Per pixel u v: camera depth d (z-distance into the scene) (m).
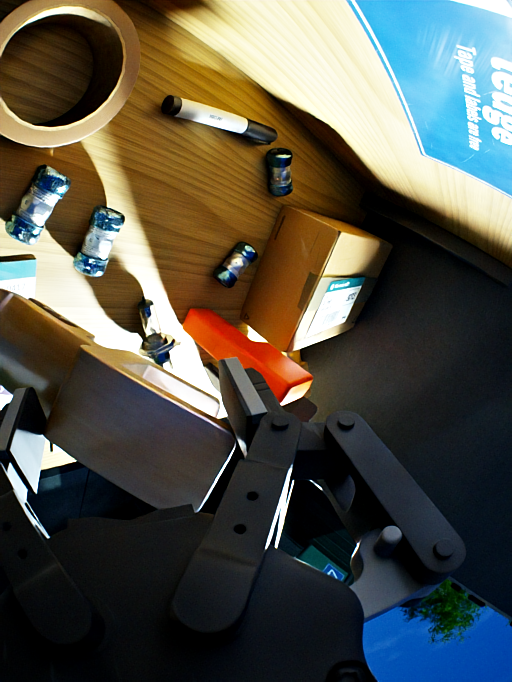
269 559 0.060
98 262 0.249
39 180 0.182
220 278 0.384
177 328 0.409
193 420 0.113
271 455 0.086
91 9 0.112
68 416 0.113
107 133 0.215
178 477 0.111
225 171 0.322
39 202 0.188
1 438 0.086
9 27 0.089
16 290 0.229
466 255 0.467
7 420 0.094
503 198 0.227
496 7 0.054
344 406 0.694
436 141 0.212
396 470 0.078
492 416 0.513
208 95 0.252
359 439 0.089
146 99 0.218
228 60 0.239
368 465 0.081
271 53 0.196
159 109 0.231
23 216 0.187
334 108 0.259
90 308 0.299
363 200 0.565
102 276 0.290
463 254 0.470
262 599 0.051
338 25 0.127
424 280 0.590
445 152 0.221
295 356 0.613
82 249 0.245
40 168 0.181
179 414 0.113
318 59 0.179
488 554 0.484
